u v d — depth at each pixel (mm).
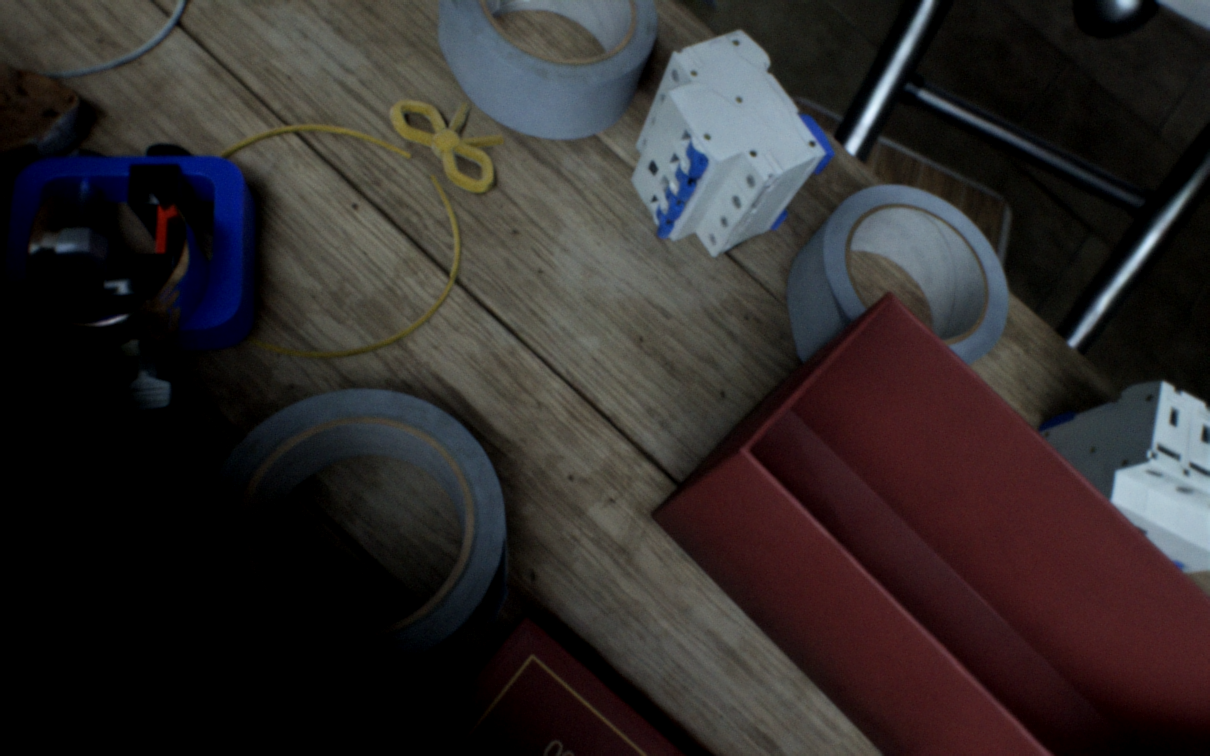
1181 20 2168
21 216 319
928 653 263
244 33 403
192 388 338
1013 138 979
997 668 382
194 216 352
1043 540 333
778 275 437
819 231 413
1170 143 1961
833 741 352
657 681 342
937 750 310
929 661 266
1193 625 304
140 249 350
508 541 346
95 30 382
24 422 313
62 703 284
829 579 279
